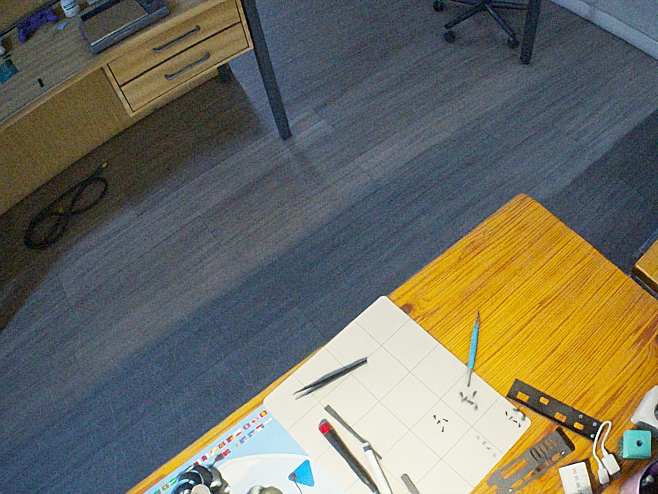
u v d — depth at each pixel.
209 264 1.685
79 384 1.433
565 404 0.675
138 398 1.415
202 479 0.621
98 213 1.831
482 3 2.351
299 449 0.648
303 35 2.438
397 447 0.648
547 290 0.777
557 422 0.661
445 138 1.985
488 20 2.474
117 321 1.564
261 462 0.637
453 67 2.244
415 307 0.767
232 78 2.262
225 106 2.147
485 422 0.665
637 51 2.336
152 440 1.342
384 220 1.769
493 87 2.160
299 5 2.619
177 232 1.765
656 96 2.136
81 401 1.401
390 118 2.058
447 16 2.499
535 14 2.010
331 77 2.226
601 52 2.321
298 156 1.953
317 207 1.809
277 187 1.867
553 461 0.632
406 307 0.768
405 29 2.434
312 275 1.653
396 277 1.642
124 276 1.664
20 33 1.300
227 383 1.448
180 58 1.425
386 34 2.412
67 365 1.470
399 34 2.409
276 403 0.683
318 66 2.278
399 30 2.430
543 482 0.617
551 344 0.727
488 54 2.300
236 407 1.406
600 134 1.992
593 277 0.787
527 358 0.716
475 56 2.292
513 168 1.891
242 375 1.462
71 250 1.734
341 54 2.326
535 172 1.878
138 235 1.763
